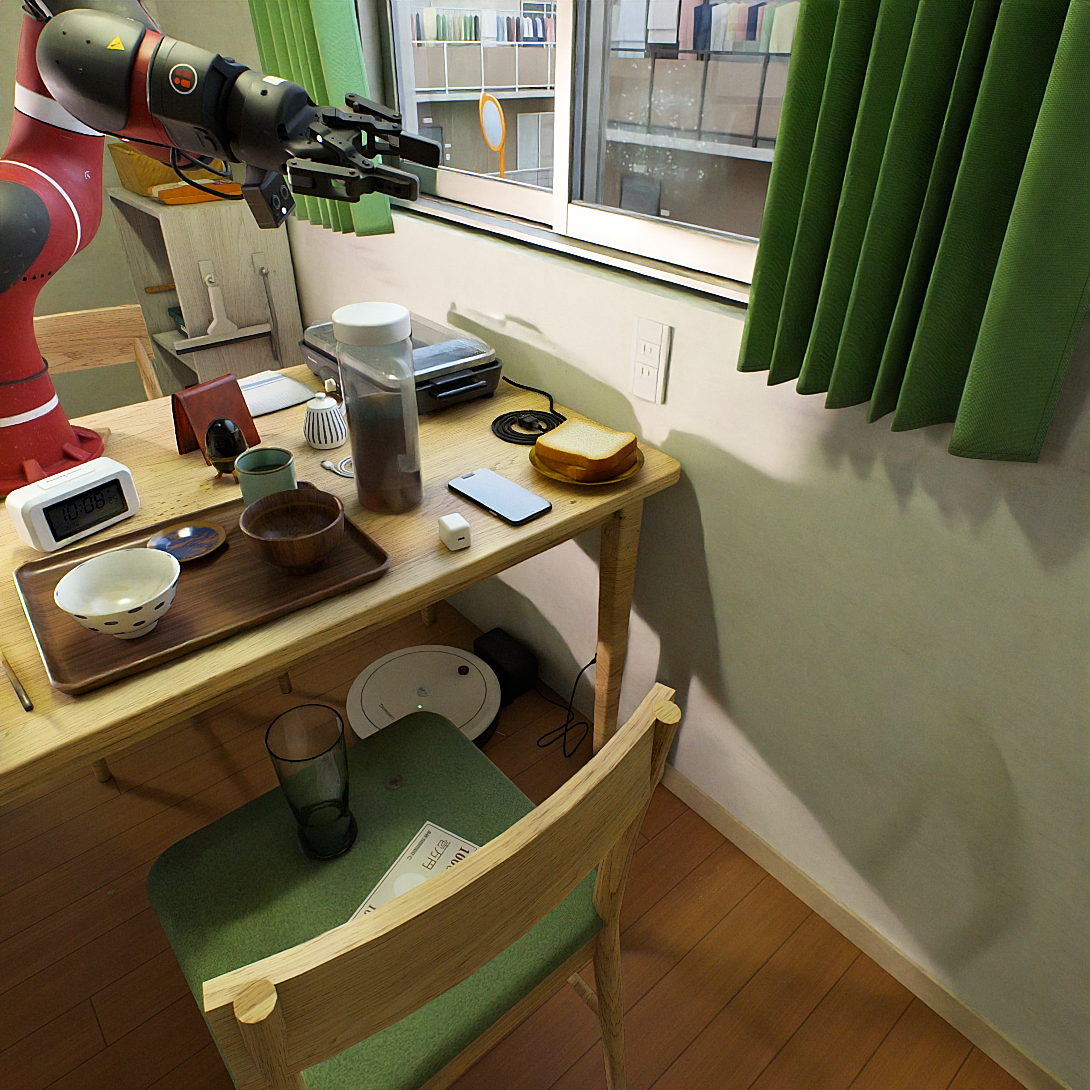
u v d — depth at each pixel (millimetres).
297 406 1317
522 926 587
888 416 903
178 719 823
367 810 936
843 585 1036
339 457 1161
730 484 1126
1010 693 908
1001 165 684
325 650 917
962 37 679
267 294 1936
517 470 1135
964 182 680
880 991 1197
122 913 1285
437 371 1251
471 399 1353
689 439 1156
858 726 1102
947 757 1006
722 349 1052
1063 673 853
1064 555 809
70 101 670
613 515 1182
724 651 1261
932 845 1075
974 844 1021
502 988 771
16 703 730
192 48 627
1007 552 853
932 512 904
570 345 1286
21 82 1005
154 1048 1116
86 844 1393
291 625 831
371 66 1542
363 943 476
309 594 848
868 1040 1138
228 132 676
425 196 1589
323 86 1447
